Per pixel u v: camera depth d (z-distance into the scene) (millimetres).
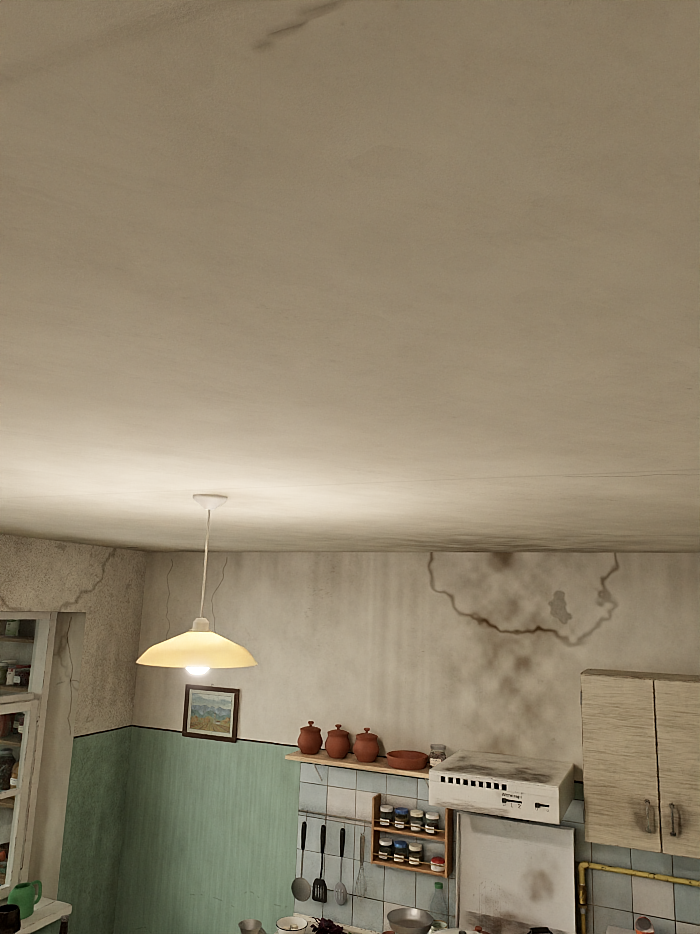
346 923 3265
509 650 3214
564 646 3123
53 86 378
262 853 3505
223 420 1065
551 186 452
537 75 359
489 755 3110
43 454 1370
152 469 1490
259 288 613
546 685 3122
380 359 779
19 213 505
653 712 2669
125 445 1264
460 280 585
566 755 3036
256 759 3614
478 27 330
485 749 3174
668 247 522
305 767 3489
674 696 2651
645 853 2842
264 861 3493
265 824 3528
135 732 3940
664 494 1583
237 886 3525
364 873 3275
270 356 782
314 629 3622
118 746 3854
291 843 3455
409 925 2988
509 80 363
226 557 3918
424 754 3229
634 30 329
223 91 378
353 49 346
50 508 2219
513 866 3017
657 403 906
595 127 396
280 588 3745
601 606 3093
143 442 1234
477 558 3353
